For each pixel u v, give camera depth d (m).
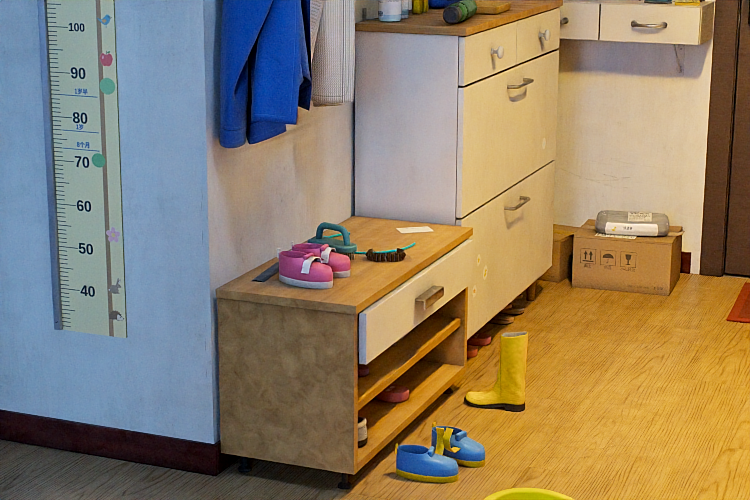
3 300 3.587
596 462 3.549
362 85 3.974
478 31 3.919
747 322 4.622
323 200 3.896
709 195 5.087
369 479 3.446
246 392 3.401
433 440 3.576
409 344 3.759
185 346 3.422
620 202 5.222
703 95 5.031
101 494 3.359
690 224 5.147
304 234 3.807
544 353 4.333
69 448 3.598
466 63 3.870
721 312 4.735
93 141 3.382
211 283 3.368
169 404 3.475
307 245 3.498
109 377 3.521
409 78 3.919
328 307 3.263
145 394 3.494
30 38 3.392
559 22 4.648
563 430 3.748
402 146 3.970
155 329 3.443
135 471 3.486
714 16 4.948
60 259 3.489
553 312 4.728
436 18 4.061
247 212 3.499
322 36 3.499
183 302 3.398
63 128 3.405
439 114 3.911
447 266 3.737
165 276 3.400
